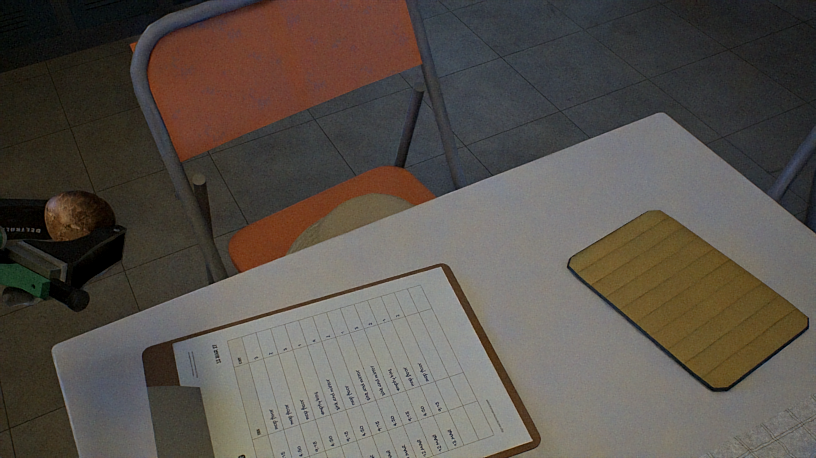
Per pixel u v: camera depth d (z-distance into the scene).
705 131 2.133
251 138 2.168
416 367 0.744
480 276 0.825
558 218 0.879
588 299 0.800
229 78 1.136
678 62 2.354
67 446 1.540
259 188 2.029
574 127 2.160
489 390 0.725
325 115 2.229
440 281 0.816
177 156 1.109
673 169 0.929
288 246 1.282
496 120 2.191
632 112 2.198
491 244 0.855
